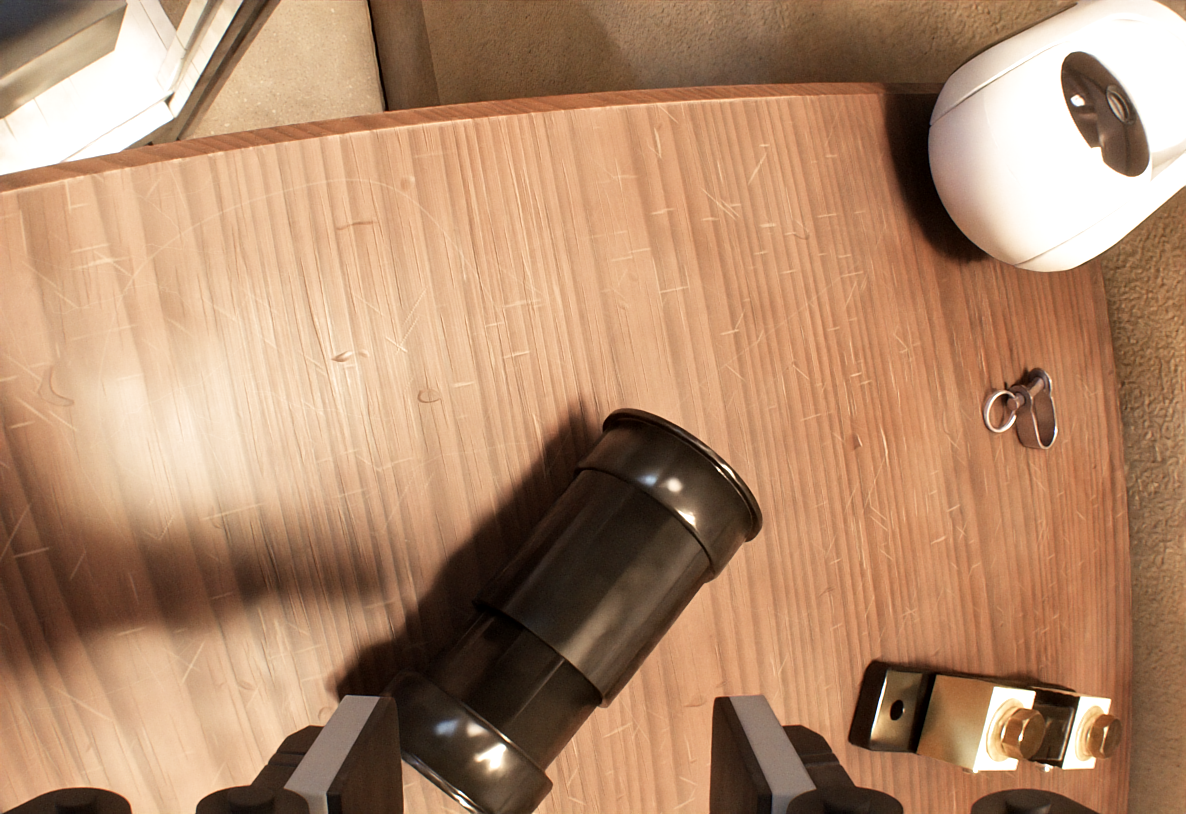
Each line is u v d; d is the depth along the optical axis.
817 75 0.503
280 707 0.205
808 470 0.284
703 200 0.267
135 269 0.192
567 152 0.246
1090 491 0.367
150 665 0.191
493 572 0.233
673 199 0.262
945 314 0.318
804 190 0.286
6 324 0.178
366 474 0.218
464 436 0.230
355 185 0.218
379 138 0.221
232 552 0.202
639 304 0.255
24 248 0.180
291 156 0.210
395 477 0.221
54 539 0.182
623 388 0.252
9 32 0.577
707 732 0.264
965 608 0.322
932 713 0.292
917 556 0.308
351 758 0.110
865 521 0.296
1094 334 0.370
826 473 0.287
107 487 0.188
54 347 0.183
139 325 0.193
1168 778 0.387
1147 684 0.395
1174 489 0.372
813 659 0.284
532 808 0.194
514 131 0.238
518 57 0.754
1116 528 0.379
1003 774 0.338
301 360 0.211
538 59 0.731
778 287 0.279
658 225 0.259
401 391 0.222
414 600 0.223
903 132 0.310
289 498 0.209
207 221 0.200
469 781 0.182
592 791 0.245
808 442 0.284
